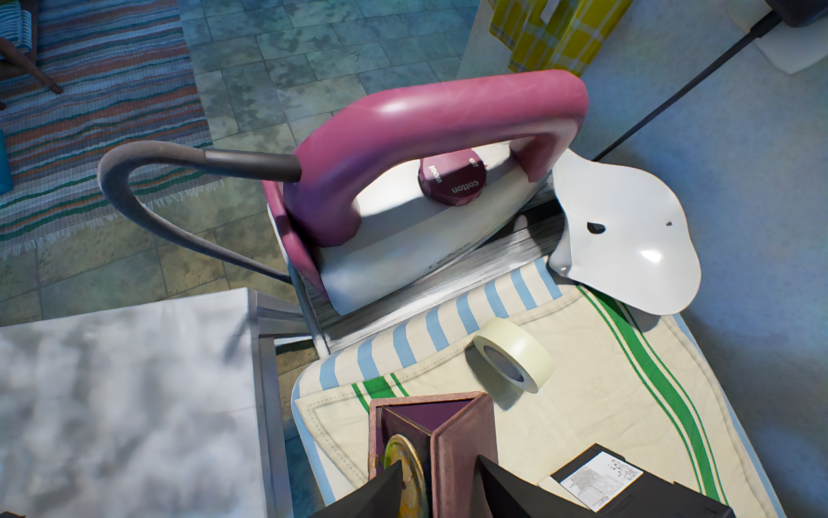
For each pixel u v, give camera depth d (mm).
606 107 289
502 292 217
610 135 298
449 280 233
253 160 88
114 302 911
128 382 163
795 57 152
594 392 204
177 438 159
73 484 142
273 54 1353
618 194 247
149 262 970
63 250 929
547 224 267
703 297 268
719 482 198
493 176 181
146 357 169
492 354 185
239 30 1370
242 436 166
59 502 138
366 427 173
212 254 124
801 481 225
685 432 206
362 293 166
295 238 121
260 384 186
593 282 227
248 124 1208
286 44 1387
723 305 253
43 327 163
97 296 906
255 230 1071
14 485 135
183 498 150
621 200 246
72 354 162
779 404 230
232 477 158
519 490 88
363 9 1564
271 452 185
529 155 175
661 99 240
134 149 67
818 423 204
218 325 183
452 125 103
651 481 141
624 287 226
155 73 1208
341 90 1349
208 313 184
